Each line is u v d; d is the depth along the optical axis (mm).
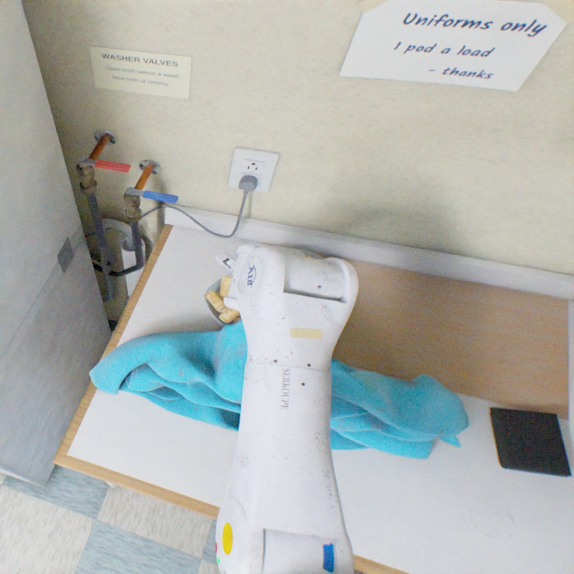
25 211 928
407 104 736
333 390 763
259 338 559
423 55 665
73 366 1553
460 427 802
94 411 945
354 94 747
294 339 541
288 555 470
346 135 816
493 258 964
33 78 810
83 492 1688
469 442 857
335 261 594
